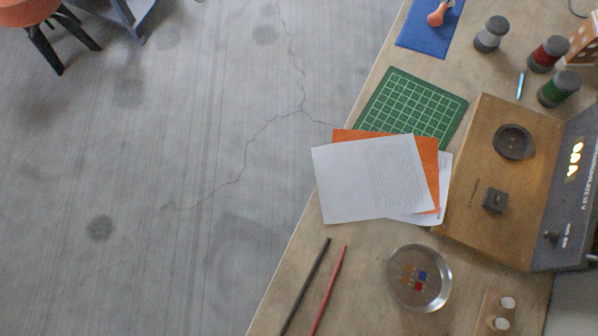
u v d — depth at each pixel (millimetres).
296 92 2092
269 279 1745
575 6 1175
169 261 1779
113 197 1892
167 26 2258
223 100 2079
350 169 990
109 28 2259
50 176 1935
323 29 2238
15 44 2226
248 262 1772
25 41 2233
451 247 924
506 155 960
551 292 889
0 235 1832
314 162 1003
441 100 1062
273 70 2144
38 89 2117
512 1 1187
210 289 1733
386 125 1038
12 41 2233
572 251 748
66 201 1887
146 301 1718
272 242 1803
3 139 2011
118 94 2099
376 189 972
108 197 1892
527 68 1100
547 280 895
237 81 2121
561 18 1161
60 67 2129
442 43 1131
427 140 1019
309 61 2162
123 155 1971
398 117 1046
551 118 1010
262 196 1884
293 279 902
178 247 1801
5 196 1900
